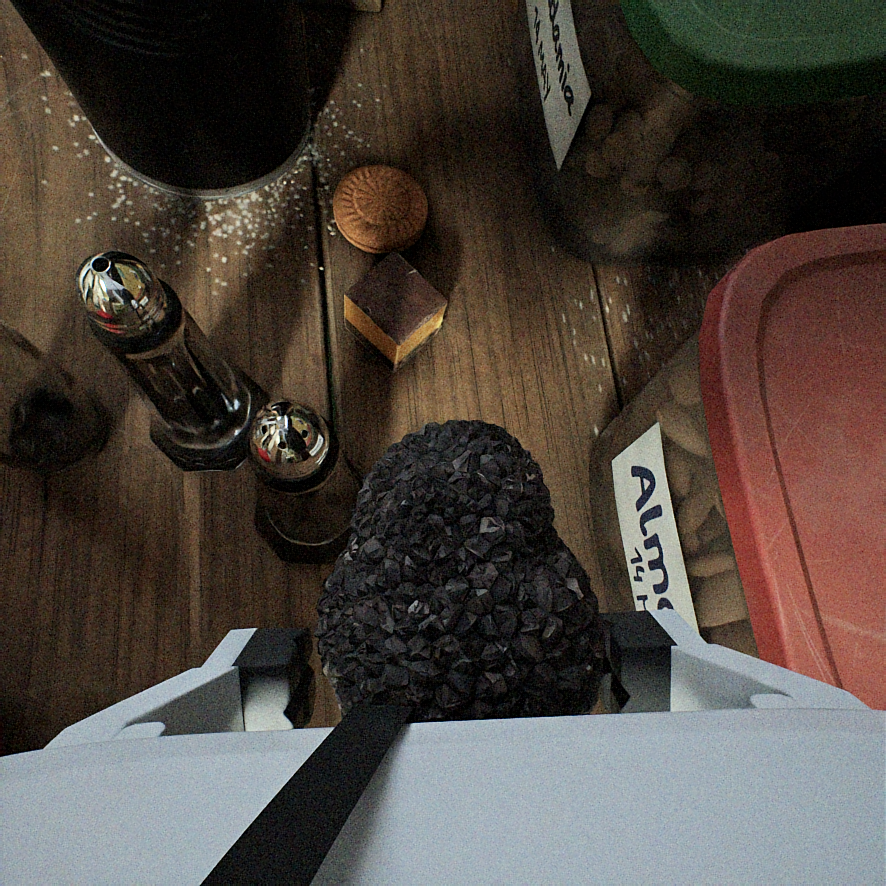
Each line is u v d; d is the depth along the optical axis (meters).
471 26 0.336
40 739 0.219
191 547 0.243
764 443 0.151
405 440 0.110
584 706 0.094
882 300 0.171
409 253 0.293
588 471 0.277
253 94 0.243
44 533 0.236
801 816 0.052
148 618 0.234
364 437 0.265
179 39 0.212
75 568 0.235
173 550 0.242
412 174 0.306
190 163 0.262
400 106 0.315
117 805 0.057
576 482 0.275
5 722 0.219
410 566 0.093
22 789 0.061
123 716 0.084
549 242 0.307
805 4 0.194
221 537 0.246
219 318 0.270
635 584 0.226
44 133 0.281
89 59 0.223
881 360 0.165
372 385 0.273
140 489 0.246
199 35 0.213
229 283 0.275
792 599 0.141
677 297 0.309
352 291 0.249
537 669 0.089
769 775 0.056
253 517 0.249
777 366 0.160
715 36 0.185
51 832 0.055
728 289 0.163
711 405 0.160
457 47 0.331
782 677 0.087
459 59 0.329
